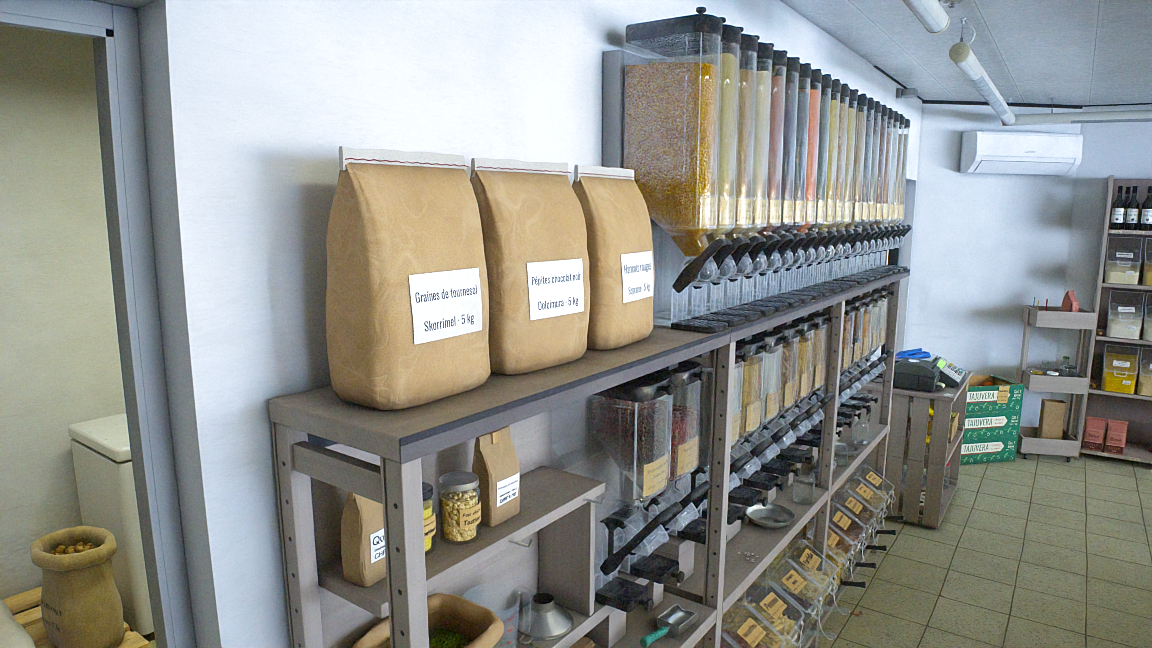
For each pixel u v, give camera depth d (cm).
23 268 285.0
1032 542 375.5
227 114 101.6
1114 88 427.7
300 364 116.1
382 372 101.6
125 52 96.9
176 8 94.0
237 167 103.8
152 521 106.9
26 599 286.9
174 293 101.4
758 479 242.0
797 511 253.4
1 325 280.5
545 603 168.3
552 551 168.7
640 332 157.6
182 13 94.7
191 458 105.5
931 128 507.1
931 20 223.5
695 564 215.7
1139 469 479.7
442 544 128.7
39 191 286.7
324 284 118.3
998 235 520.4
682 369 169.2
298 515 112.2
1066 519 403.0
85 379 309.0
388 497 96.5
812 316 252.3
